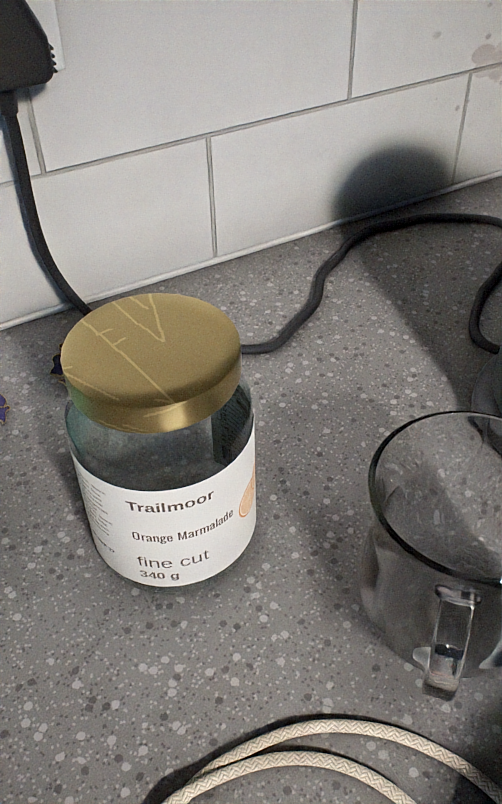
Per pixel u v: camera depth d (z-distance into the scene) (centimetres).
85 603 34.7
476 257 54.2
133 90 43.5
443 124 56.5
